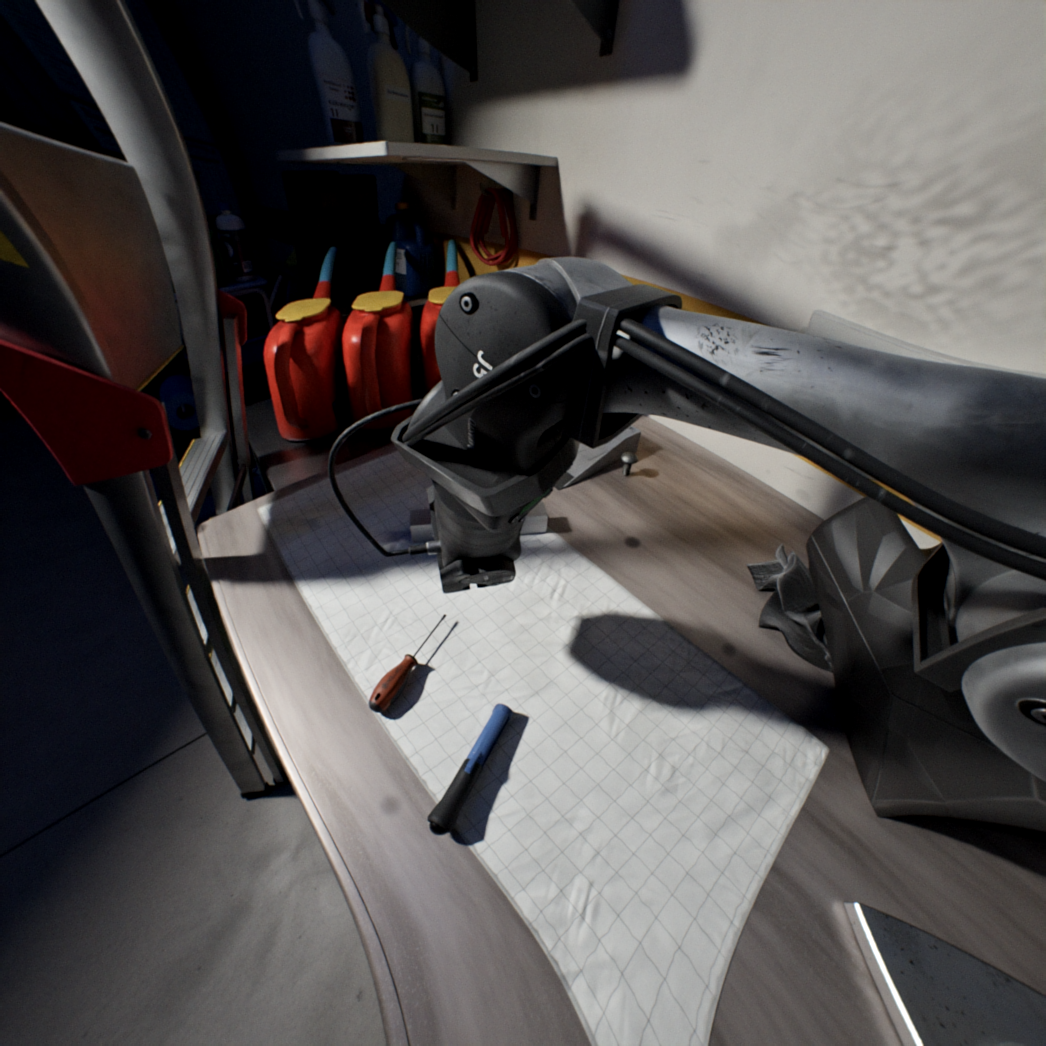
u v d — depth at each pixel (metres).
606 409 0.167
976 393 0.096
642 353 0.130
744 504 0.785
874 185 0.517
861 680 0.438
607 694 0.492
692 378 0.123
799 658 0.539
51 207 0.408
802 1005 0.296
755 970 0.303
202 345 0.686
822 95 0.523
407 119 0.953
